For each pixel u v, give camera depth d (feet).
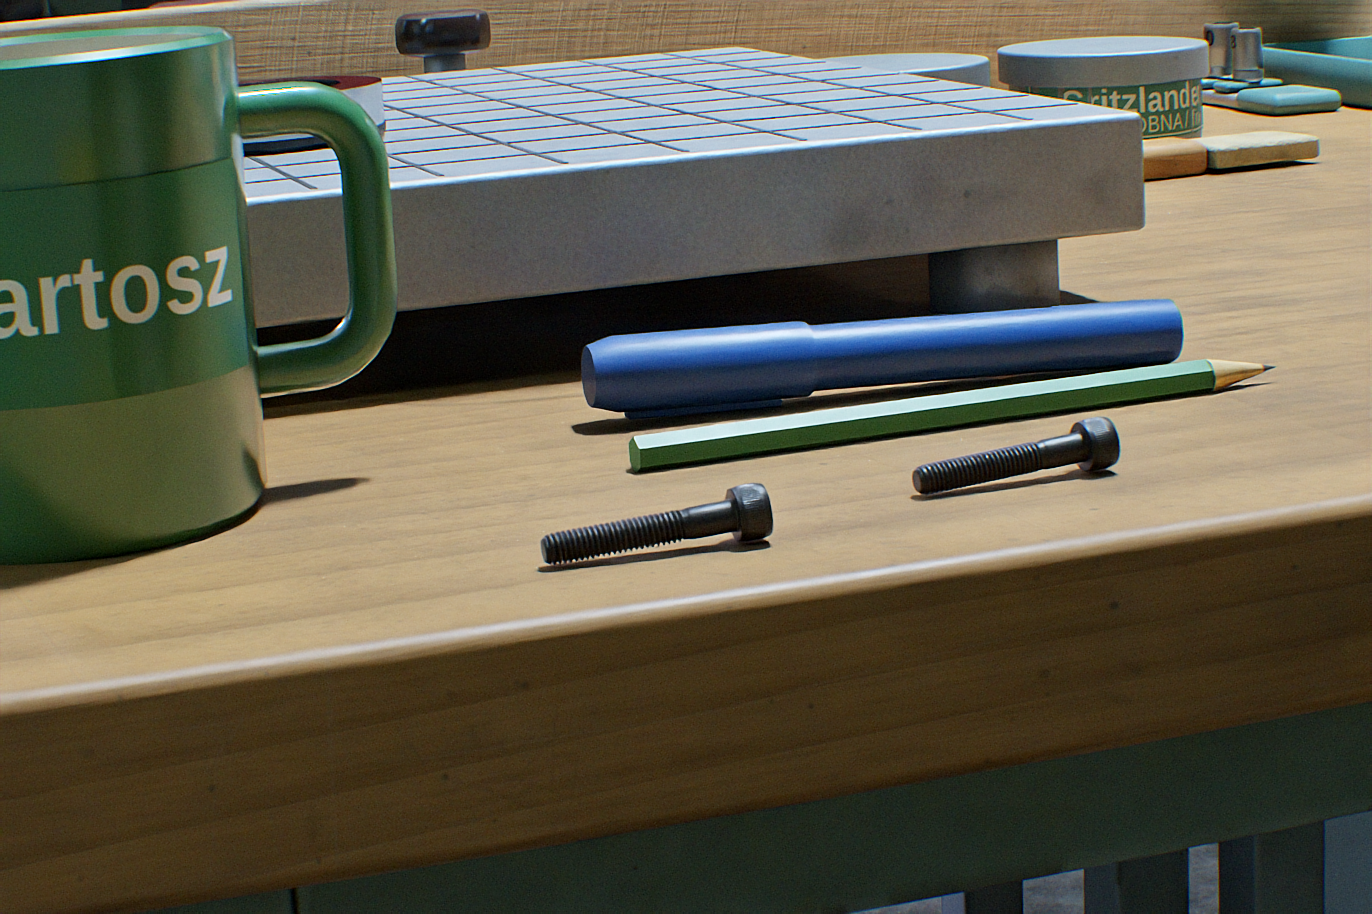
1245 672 1.686
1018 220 2.308
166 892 1.497
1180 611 1.664
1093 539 1.644
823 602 1.589
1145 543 1.650
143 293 1.705
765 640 1.582
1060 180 2.313
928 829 1.805
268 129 1.836
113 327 1.699
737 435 1.890
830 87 2.681
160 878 1.495
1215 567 1.666
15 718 1.454
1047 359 2.089
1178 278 2.506
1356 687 1.715
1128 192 2.335
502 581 1.624
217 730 1.490
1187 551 1.658
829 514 1.734
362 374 2.281
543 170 2.174
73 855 1.477
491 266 2.173
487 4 3.747
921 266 2.651
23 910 1.474
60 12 24.989
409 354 2.357
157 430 1.727
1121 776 1.844
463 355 2.337
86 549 1.724
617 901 1.745
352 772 1.519
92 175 1.678
